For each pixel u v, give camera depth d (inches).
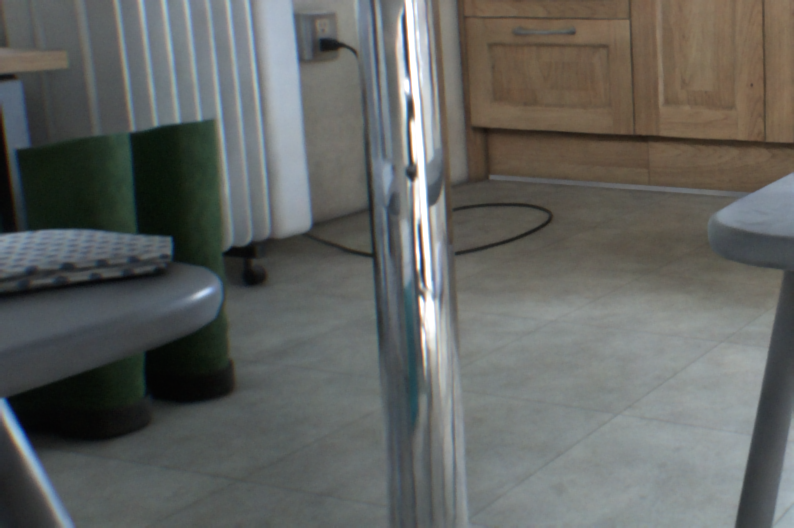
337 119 106.73
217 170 63.09
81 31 75.73
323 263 91.57
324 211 105.91
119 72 75.38
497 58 119.85
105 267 18.49
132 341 16.67
